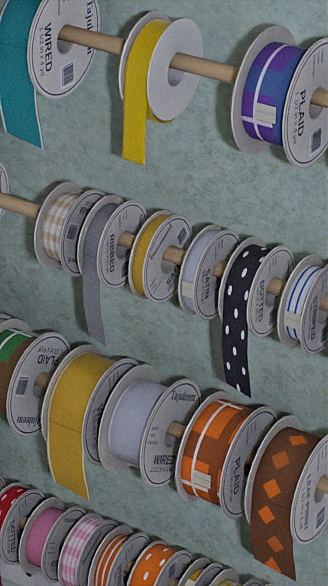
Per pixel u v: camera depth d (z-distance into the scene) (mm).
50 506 1576
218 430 1382
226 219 1413
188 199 1426
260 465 1360
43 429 1455
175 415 1435
